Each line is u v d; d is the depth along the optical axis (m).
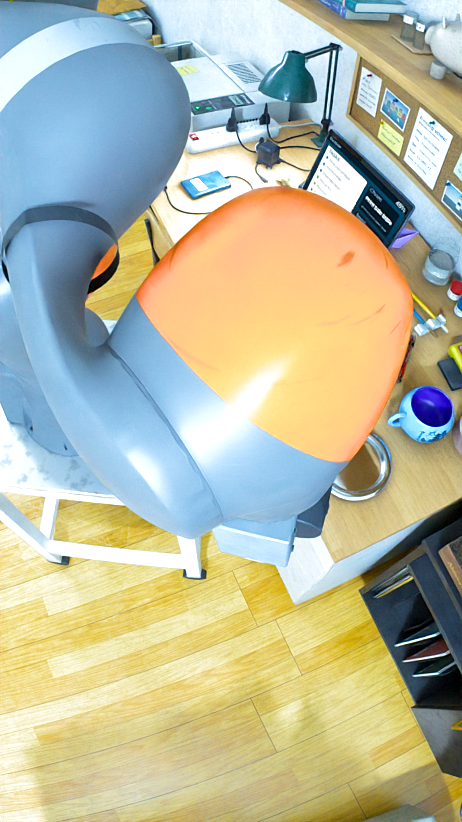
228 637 1.502
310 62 1.443
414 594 1.346
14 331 0.661
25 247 0.232
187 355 0.210
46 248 0.235
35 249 0.230
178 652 1.474
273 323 0.199
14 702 1.358
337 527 0.926
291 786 1.275
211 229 0.221
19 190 0.234
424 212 1.278
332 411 0.212
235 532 0.382
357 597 1.569
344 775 1.290
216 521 0.239
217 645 1.489
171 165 0.298
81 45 0.232
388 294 0.205
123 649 1.470
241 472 0.219
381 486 0.954
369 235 0.213
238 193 1.340
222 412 0.207
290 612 1.544
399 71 0.808
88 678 1.418
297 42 1.451
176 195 1.330
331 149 1.174
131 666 1.446
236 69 1.657
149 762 1.300
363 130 1.341
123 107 0.237
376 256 0.207
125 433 0.210
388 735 1.351
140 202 0.291
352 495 0.945
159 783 1.268
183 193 1.334
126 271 2.169
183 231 1.263
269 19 1.527
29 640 1.461
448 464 0.989
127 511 1.683
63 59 0.228
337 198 1.202
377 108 1.246
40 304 0.227
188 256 0.221
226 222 0.218
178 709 1.388
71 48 0.230
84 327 0.261
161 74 0.252
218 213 0.227
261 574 1.601
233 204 0.226
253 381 0.202
